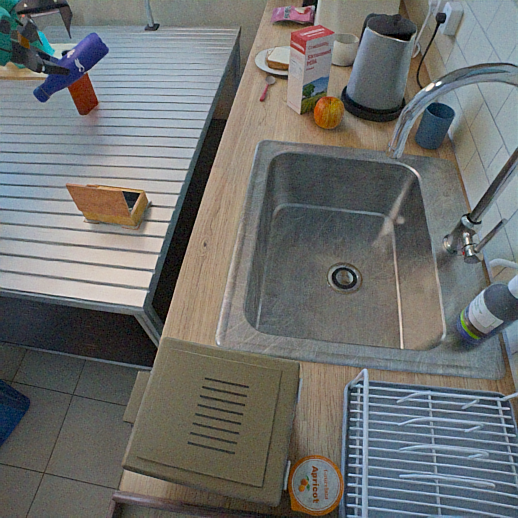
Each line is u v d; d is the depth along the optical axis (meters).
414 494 0.445
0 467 1.241
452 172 0.795
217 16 1.743
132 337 1.299
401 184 0.850
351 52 1.034
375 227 0.924
